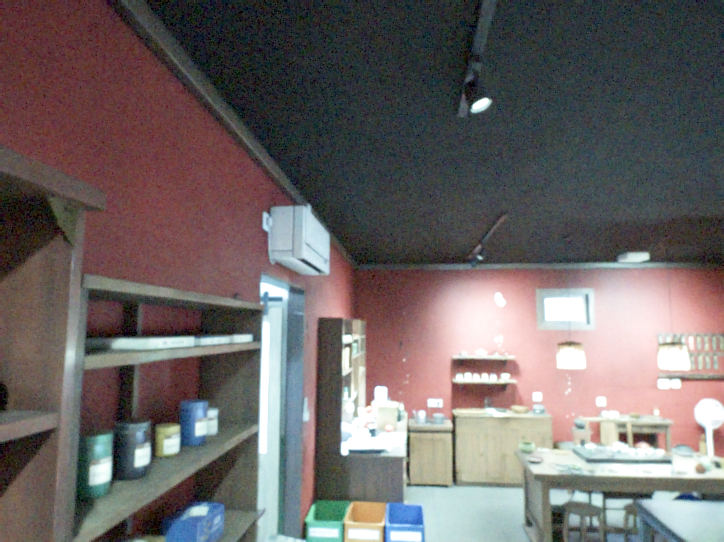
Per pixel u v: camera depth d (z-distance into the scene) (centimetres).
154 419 139.2
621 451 439.8
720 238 451.0
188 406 133.5
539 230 421.4
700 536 232.3
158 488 99.0
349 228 418.6
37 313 67.8
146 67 135.5
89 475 90.4
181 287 156.4
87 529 77.1
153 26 130.7
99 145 114.8
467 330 631.8
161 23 135.0
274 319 331.3
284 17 133.9
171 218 150.0
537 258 587.9
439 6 128.9
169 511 147.2
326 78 166.9
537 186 291.6
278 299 333.9
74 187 64.9
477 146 228.4
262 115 196.4
